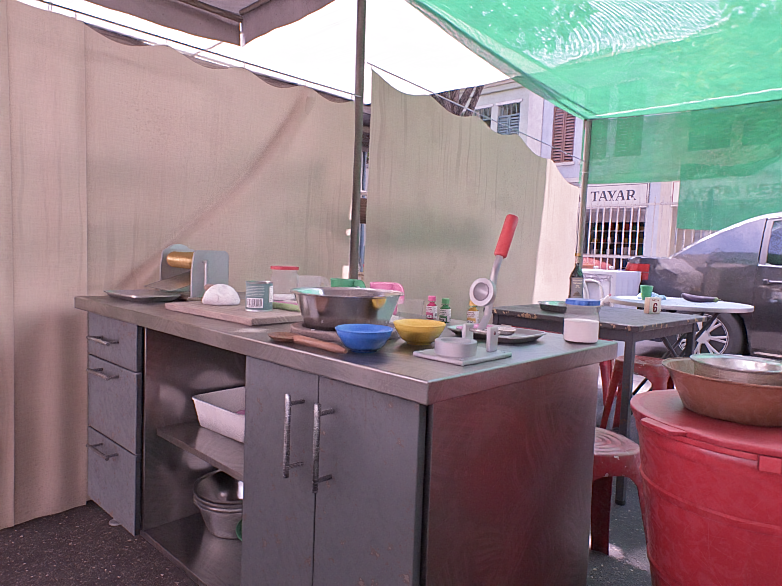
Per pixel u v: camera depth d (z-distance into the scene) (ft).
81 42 6.673
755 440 3.633
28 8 6.287
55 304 6.659
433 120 11.035
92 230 6.929
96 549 6.272
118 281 7.291
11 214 6.283
